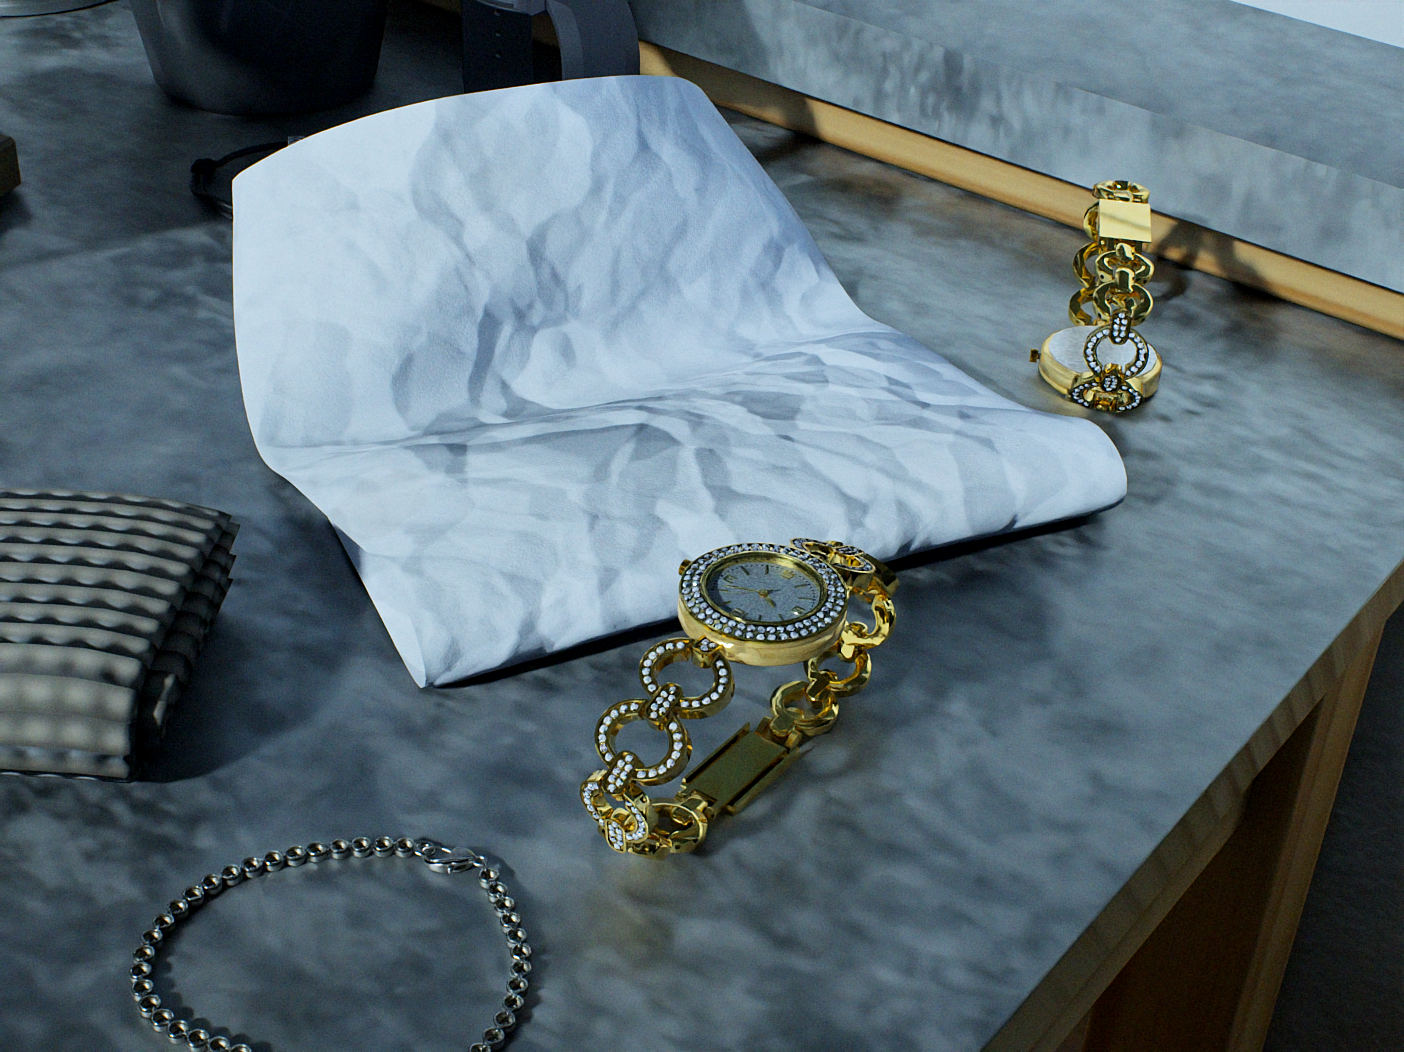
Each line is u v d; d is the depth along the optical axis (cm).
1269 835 58.1
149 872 36.0
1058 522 46.7
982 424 46.1
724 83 64.2
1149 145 55.1
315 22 60.6
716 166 52.0
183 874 36.1
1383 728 64.5
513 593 40.3
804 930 35.8
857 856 37.4
